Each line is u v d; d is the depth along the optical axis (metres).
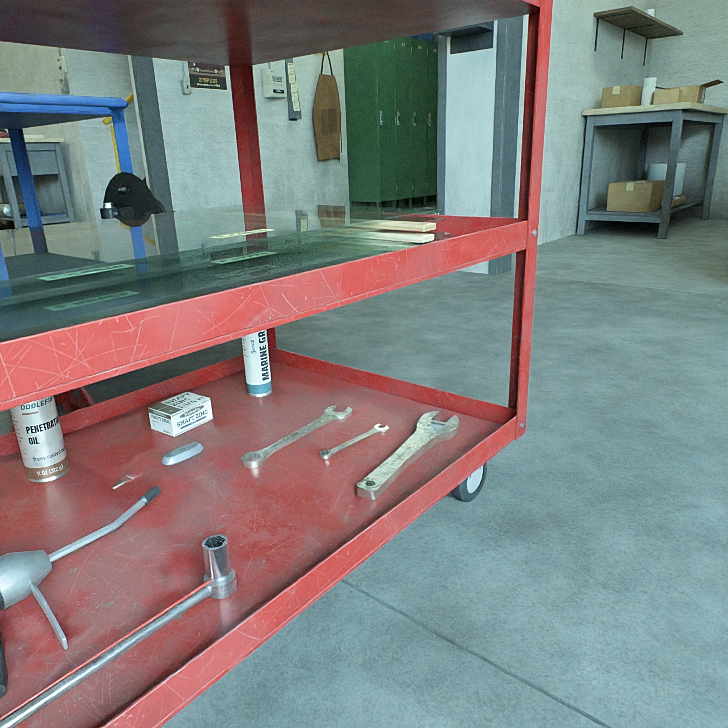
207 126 5.242
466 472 0.940
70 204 5.795
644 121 4.024
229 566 0.696
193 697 0.572
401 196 6.838
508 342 2.031
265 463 1.002
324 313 2.493
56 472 0.975
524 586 0.893
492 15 0.881
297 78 5.922
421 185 7.097
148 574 0.742
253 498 0.900
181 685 0.557
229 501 0.894
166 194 5.050
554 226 4.237
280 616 0.650
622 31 4.535
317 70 6.105
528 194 0.960
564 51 3.832
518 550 0.974
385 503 0.875
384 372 1.792
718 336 2.016
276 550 0.778
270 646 0.800
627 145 5.115
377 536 0.773
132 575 0.741
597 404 1.517
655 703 0.698
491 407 1.115
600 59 4.309
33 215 2.200
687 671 0.739
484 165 3.020
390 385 1.264
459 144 3.076
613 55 4.486
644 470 1.200
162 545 0.797
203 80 5.124
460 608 0.855
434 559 0.960
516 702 0.706
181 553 0.779
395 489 0.910
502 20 2.757
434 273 0.759
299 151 6.124
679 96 3.936
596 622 0.821
